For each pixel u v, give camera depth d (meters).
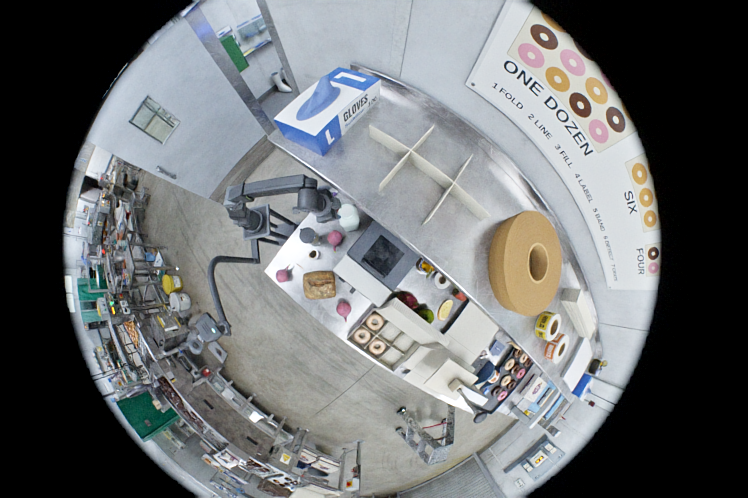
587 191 0.172
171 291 1.638
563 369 0.299
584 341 0.282
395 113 0.376
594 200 0.163
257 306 1.842
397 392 1.732
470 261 0.345
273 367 1.777
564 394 0.278
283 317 1.829
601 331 0.252
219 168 1.495
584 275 0.292
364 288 0.744
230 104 1.029
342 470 1.174
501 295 0.303
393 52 0.264
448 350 0.872
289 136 0.351
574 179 0.192
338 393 1.742
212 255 1.900
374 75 0.360
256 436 1.101
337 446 1.642
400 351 0.906
